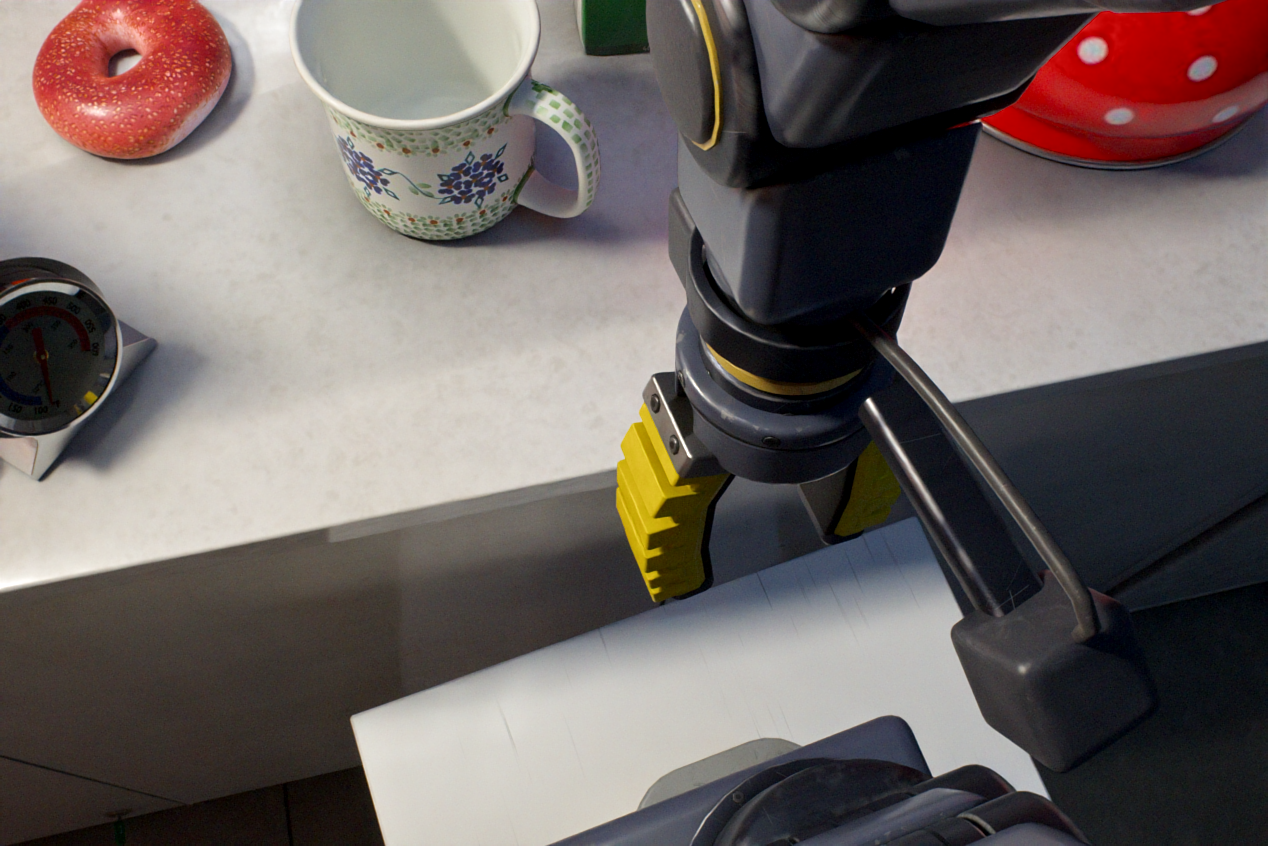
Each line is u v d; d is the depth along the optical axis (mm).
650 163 552
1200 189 561
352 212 535
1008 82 167
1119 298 537
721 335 231
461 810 609
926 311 529
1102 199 557
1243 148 572
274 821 1265
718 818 435
